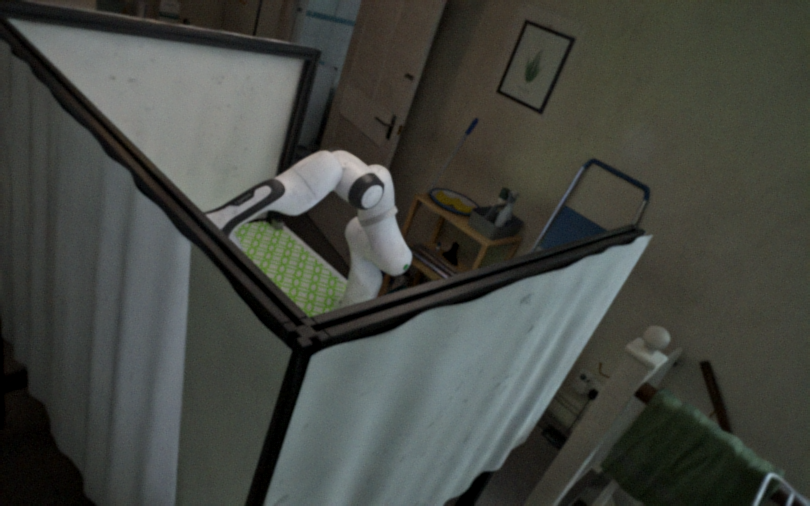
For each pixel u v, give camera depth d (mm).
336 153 1484
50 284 1076
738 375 2381
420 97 3403
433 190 3113
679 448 1715
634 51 2500
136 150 840
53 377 1138
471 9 3066
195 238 690
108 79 1626
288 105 2144
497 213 2878
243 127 2060
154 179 797
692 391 2522
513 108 2970
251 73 1950
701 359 2477
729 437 1654
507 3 2908
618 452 1861
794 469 2280
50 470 1883
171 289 719
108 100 1658
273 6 4180
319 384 612
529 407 1434
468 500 1811
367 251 1724
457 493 1425
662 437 1743
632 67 2516
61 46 1488
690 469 1702
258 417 619
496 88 3025
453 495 1419
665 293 2550
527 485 2535
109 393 970
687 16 2331
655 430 1747
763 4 2142
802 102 2100
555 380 1526
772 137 2181
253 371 607
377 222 1603
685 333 2511
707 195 2372
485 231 2825
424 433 951
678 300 2513
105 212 831
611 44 2567
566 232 2793
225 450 677
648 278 2595
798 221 2159
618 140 2606
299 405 602
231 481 681
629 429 1821
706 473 1668
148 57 1665
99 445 1043
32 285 1150
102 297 897
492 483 2479
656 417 1749
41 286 1133
